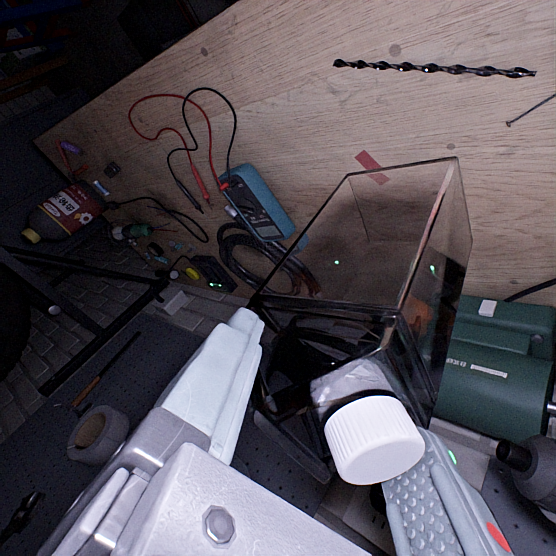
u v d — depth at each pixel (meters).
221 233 0.732
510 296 0.442
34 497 0.666
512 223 0.371
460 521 0.094
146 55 1.602
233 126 0.492
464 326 0.463
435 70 0.298
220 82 0.445
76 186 0.957
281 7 0.334
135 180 0.797
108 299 1.416
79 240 2.240
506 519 0.403
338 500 0.509
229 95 0.453
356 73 0.343
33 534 0.654
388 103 0.347
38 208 0.900
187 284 1.182
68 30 1.824
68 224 0.940
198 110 0.507
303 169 0.480
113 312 1.300
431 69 0.299
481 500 0.107
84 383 0.972
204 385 0.074
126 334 1.087
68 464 0.756
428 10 0.275
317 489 0.511
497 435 0.388
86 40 1.827
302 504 0.503
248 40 0.380
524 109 0.289
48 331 1.409
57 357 1.203
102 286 1.547
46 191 2.084
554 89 0.269
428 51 0.296
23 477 0.782
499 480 0.433
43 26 1.583
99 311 1.362
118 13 1.569
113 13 1.585
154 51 1.556
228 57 0.410
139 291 1.346
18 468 0.813
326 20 0.321
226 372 0.082
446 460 0.118
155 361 0.916
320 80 0.369
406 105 0.339
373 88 0.344
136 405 0.813
